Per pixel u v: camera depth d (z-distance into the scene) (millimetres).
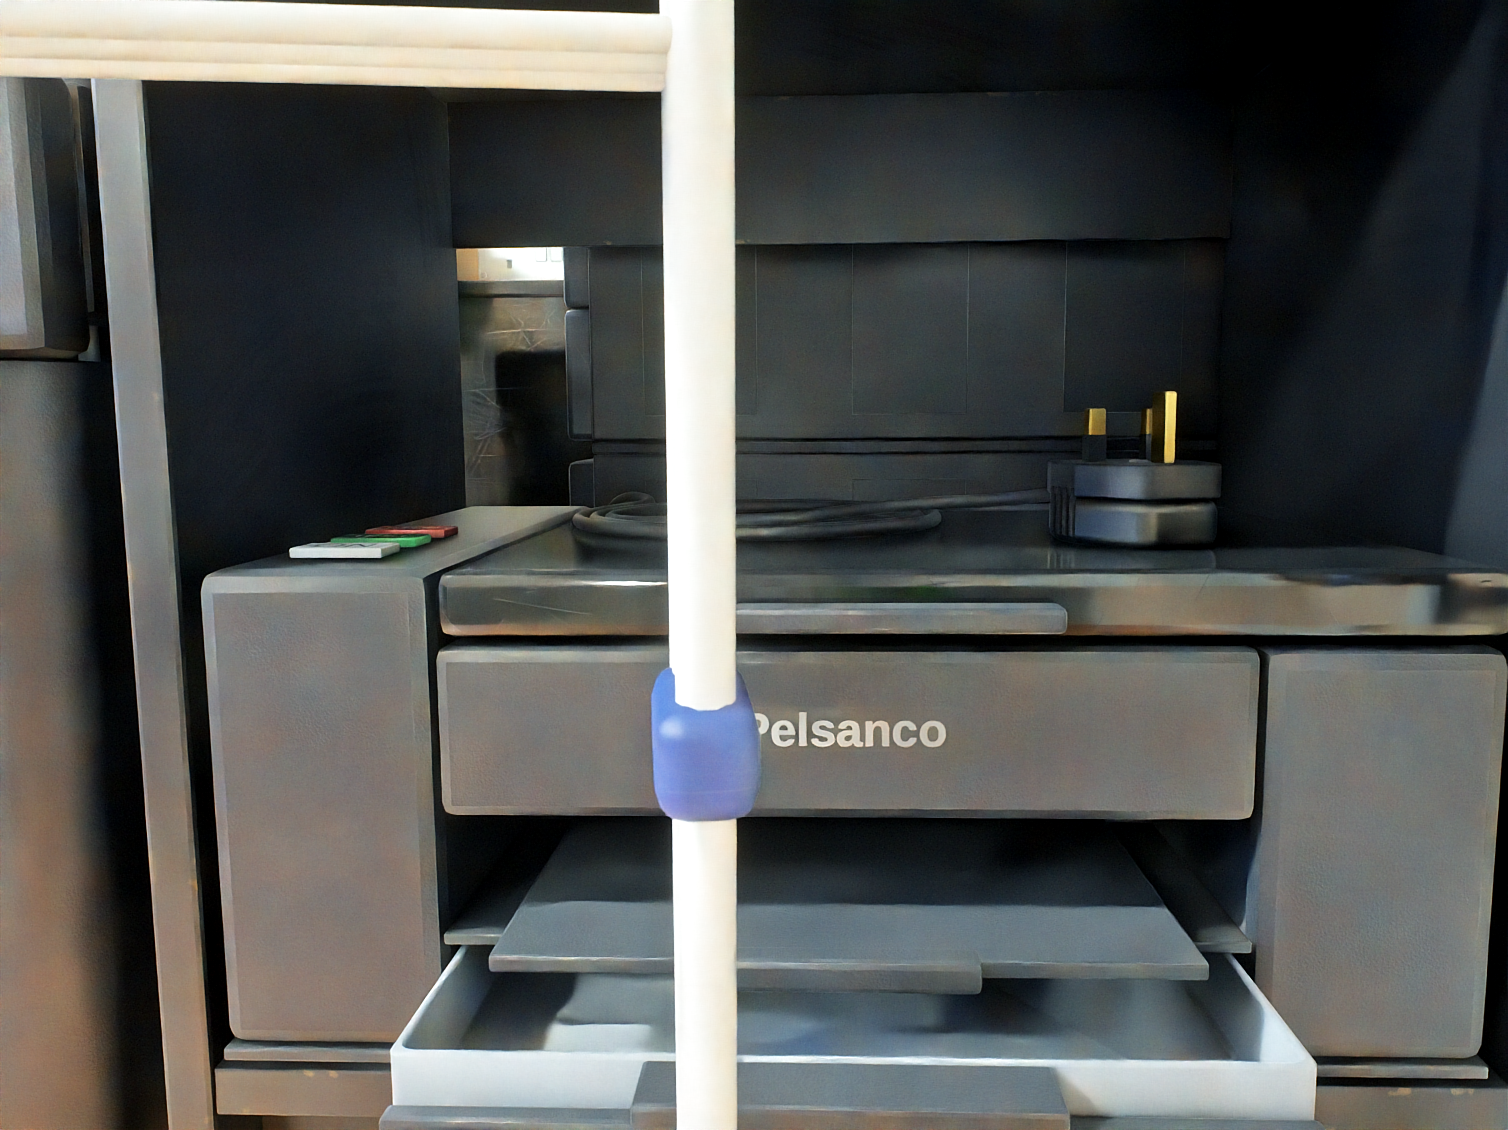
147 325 328
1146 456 404
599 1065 293
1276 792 332
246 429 378
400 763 341
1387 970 337
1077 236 577
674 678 186
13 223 318
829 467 632
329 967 350
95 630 357
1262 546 384
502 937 329
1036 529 449
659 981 384
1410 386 400
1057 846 395
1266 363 529
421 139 546
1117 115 569
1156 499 369
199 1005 353
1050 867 377
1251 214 547
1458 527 370
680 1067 203
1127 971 311
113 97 321
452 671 337
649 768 338
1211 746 331
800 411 629
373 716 340
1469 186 363
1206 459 623
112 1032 374
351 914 347
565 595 334
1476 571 325
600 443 636
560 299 1104
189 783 345
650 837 407
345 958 349
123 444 333
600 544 406
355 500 467
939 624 320
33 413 336
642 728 337
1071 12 461
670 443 181
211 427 356
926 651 332
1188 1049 340
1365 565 334
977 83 558
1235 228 568
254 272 384
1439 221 381
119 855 372
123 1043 378
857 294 619
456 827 360
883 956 306
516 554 377
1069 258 612
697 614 169
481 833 386
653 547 395
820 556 365
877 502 476
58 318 326
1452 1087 342
